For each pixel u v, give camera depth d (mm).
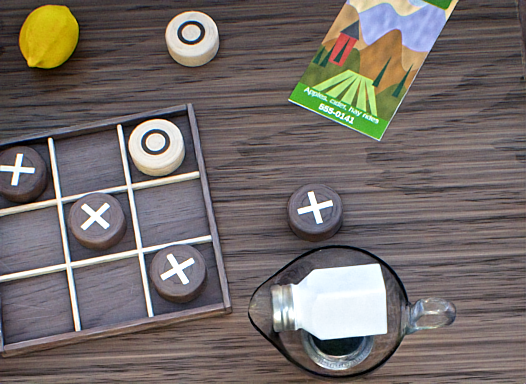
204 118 1126
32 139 1106
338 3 1162
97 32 1162
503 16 1150
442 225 1081
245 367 1045
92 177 1102
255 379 1041
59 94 1141
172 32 1132
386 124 1115
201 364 1047
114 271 1071
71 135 1113
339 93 1127
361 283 957
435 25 1147
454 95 1124
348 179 1100
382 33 1147
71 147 1113
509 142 1106
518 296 1056
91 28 1163
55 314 1059
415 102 1123
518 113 1115
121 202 1092
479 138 1108
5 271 1075
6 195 1082
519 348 1041
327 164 1106
